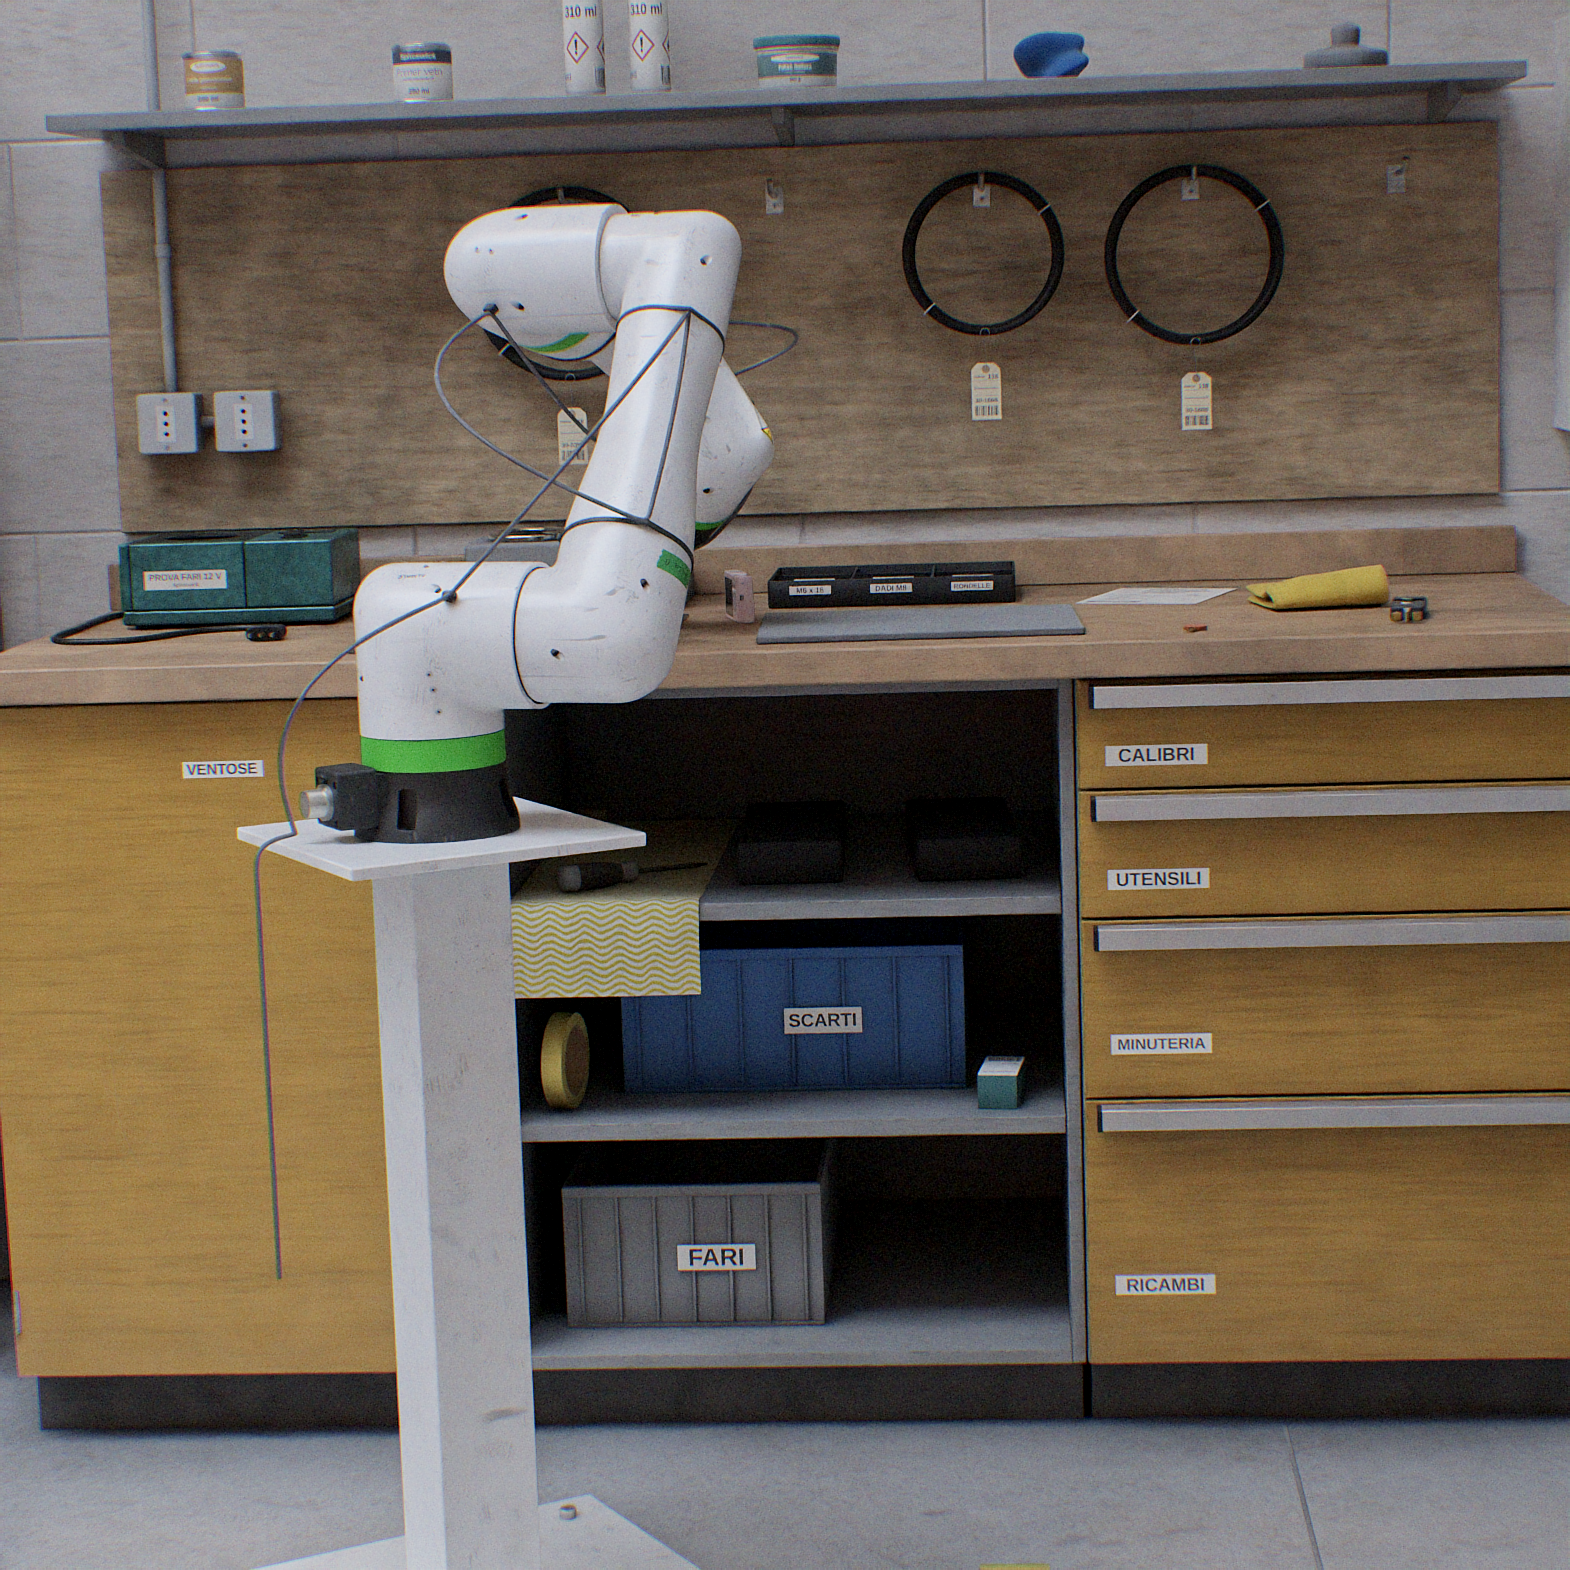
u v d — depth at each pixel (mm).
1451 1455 3675
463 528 4330
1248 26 4176
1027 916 4352
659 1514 3578
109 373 4329
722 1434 3820
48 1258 3815
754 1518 3557
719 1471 3701
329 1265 3796
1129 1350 3753
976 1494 3605
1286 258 4200
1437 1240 3713
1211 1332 3745
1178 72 4190
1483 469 4223
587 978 3754
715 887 3847
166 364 4285
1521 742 3626
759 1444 3783
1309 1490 3584
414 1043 3147
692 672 3639
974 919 4356
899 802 4340
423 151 4262
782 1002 3901
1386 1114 3666
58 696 3686
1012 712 4314
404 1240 3220
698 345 3180
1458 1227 3709
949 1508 3567
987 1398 3837
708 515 3720
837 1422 3848
